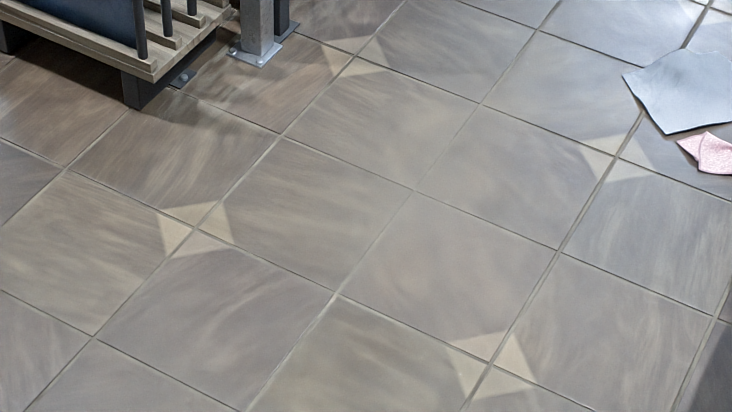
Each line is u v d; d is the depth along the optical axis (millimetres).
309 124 2351
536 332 2016
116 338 1963
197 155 2274
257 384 1914
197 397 1891
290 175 2249
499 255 2134
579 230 2186
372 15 2606
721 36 2616
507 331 2015
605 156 2328
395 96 2422
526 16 2632
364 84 2444
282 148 2299
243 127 2335
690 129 2396
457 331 2009
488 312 2041
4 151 2256
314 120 2360
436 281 2084
